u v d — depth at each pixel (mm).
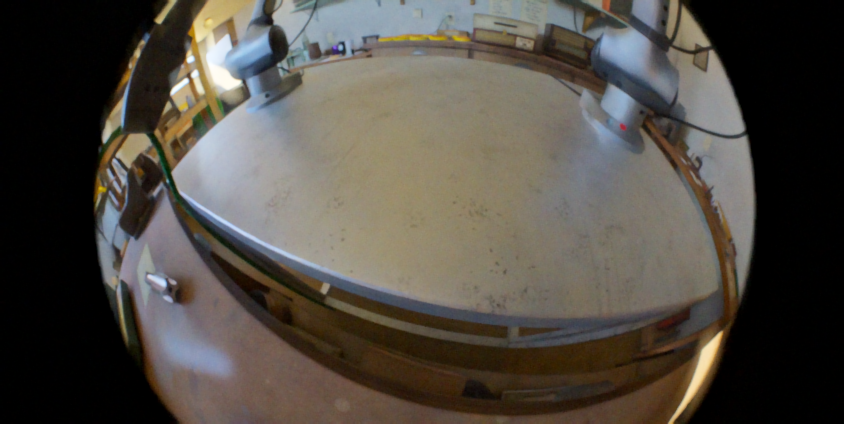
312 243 89
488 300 72
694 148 465
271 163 132
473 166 121
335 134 151
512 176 116
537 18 882
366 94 207
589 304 65
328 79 281
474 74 261
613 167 127
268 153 143
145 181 125
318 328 617
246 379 58
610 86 144
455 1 971
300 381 68
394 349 739
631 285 66
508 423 54
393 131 149
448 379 441
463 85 222
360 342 598
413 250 87
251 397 50
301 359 77
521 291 74
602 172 122
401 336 779
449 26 1164
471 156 127
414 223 96
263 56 184
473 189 109
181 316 66
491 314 72
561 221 94
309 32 1330
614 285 68
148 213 134
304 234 92
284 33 196
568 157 131
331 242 89
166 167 95
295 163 130
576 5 596
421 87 215
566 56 804
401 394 76
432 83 225
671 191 111
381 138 143
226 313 84
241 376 58
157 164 163
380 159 127
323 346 508
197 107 987
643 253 76
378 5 1084
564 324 89
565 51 780
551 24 684
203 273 99
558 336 352
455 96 195
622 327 174
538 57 788
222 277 115
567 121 173
